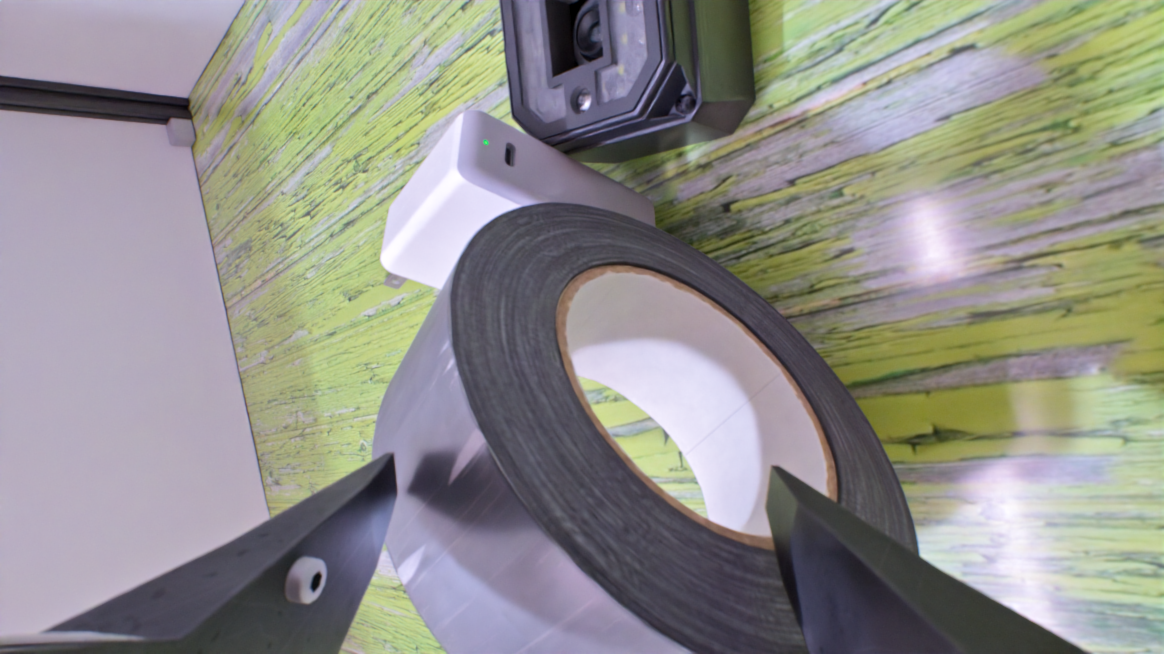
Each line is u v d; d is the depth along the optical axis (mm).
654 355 194
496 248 143
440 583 119
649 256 179
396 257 210
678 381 196
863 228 181
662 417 204
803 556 104
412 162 332
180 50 486
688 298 180
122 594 75
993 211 159
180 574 80
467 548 111
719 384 189
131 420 493
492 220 150
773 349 179
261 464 548
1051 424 157
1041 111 150
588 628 101
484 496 105
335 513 98
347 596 104
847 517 99
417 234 198
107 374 488
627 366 199
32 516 441
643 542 106
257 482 548
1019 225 156
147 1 425
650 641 97
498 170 179
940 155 166
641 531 107
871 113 176
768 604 111
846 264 186
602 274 160
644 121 179
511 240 148
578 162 204
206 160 545
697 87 173
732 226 210
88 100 500
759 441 178
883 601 82
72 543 453
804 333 197
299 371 467
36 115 490
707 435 194
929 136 167
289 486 510
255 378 531
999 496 166
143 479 491
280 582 85
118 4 421
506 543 104
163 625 70
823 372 187
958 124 162
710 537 114
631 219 191
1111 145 142
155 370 511
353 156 373
